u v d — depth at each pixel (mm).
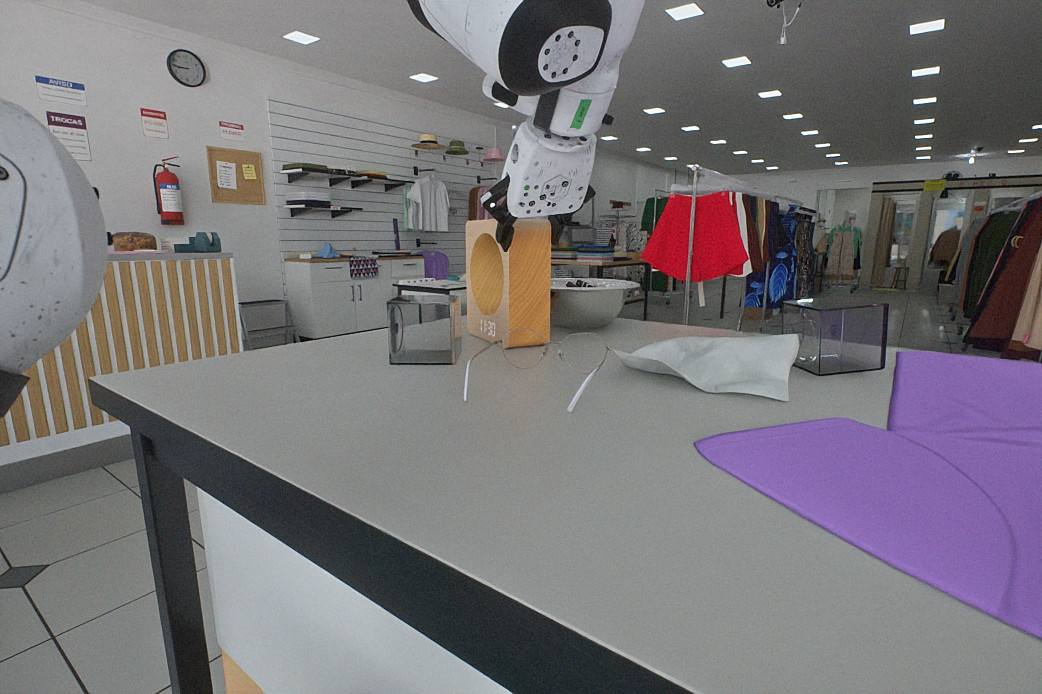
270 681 580
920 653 195
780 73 4914
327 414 452
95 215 195
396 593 331
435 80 5203
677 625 208
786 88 5402
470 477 335
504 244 684
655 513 293
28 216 169
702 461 362
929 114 6480
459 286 3891
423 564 257
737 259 2736
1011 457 360
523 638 223
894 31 3906
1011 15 3616
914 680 183
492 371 601
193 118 4100
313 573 478
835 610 217
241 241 4508
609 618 212
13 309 171
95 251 194
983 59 4498
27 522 1848
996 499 302
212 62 4157
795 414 460
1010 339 2907
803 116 6615
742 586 232
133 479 2178
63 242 179
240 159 4409
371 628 433
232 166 4365
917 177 10651
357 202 5355
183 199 4116
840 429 411
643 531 275
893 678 184
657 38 4073
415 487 321
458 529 276
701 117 6719
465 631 295
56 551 1680
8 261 166
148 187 3921
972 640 201
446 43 4206
